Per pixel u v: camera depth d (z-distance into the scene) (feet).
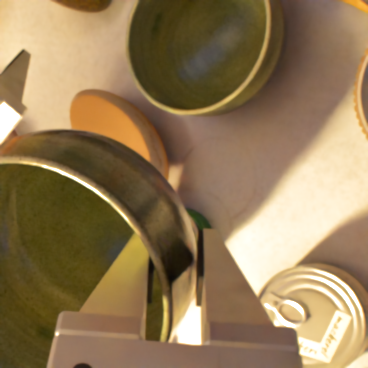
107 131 1.989
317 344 1.721
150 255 0.871
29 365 1.120
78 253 1.172
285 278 1.757
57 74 2.281
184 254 0.934
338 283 1.678
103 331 0.738
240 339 0.717
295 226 1.843
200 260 0.885
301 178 1.821
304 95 1.798
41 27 2.304
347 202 1.756
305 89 1.795
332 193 1.776
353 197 1.746
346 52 1.725
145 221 0.873
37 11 2.309
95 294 0.816
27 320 1.187
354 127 1.730
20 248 1.201
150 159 1.916
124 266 0.866
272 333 0.722
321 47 1.761
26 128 2.383
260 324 0.755
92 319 0.754
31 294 1.210
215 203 1.977
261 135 1.877
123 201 0.865
